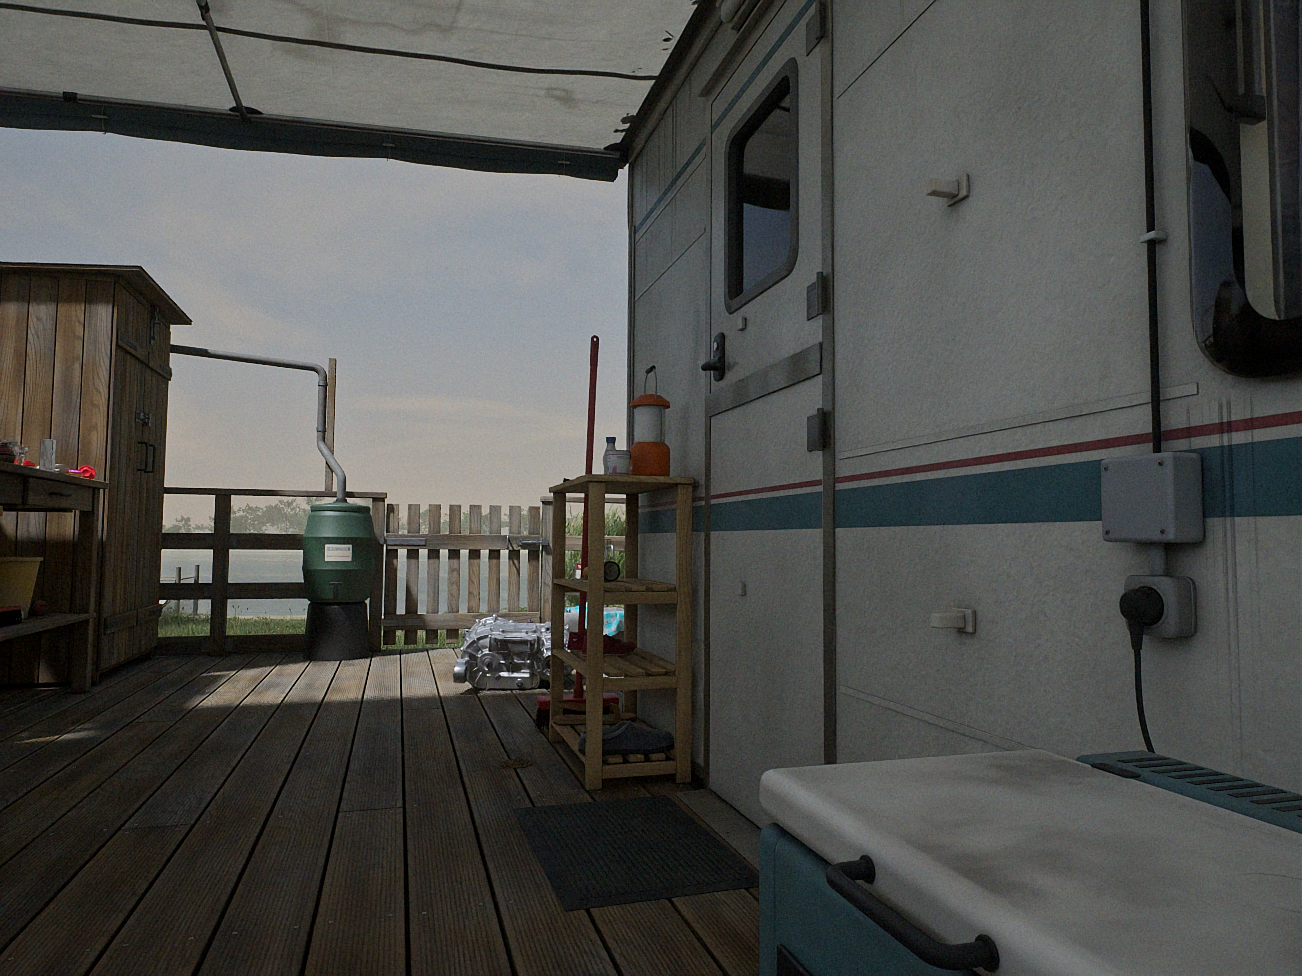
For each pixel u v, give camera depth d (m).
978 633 1.175
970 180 1.216
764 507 1.861
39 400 3.600
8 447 2.760
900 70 1.397
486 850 1.728
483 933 1.363
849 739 1.499
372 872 1.608
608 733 2.290
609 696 2.863
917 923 0.514
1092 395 0.992
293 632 10.894
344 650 4.444
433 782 2.212
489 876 1.614
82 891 1.512
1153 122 0.920
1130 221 0.946
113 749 2.531
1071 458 1.020
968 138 1.223
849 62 1.560
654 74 2.533
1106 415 0.971
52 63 2.359
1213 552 0.840
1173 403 0.887
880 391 1.431
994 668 1.142
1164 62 0.908
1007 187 1.141
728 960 1.279
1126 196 0.952
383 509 4.852
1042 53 1.084
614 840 1.776
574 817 1.918
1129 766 0.755
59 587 3.583
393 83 2.495
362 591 4.523
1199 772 0.737
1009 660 1.114
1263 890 0.485
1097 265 0.989
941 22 1.292
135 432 3.999
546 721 2.806
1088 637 0.988
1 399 3.560
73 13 2.112
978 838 0.567
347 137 2.705
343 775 2.272
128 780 2.205
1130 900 0.470
